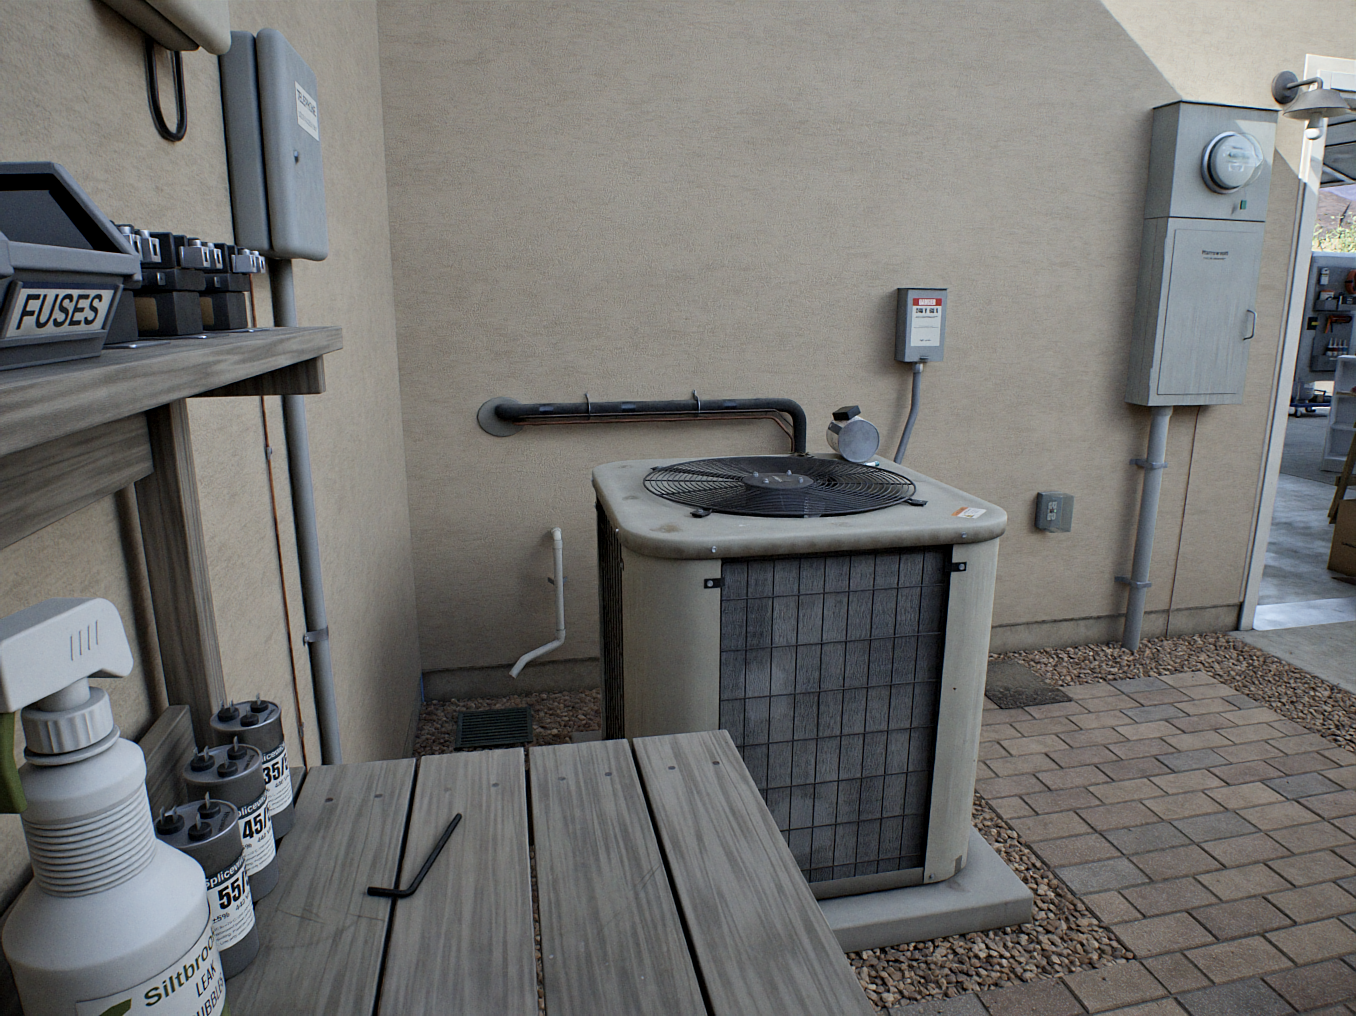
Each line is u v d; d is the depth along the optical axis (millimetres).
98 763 374
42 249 259
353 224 1840
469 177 2442
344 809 718
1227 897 1830
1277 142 2900
